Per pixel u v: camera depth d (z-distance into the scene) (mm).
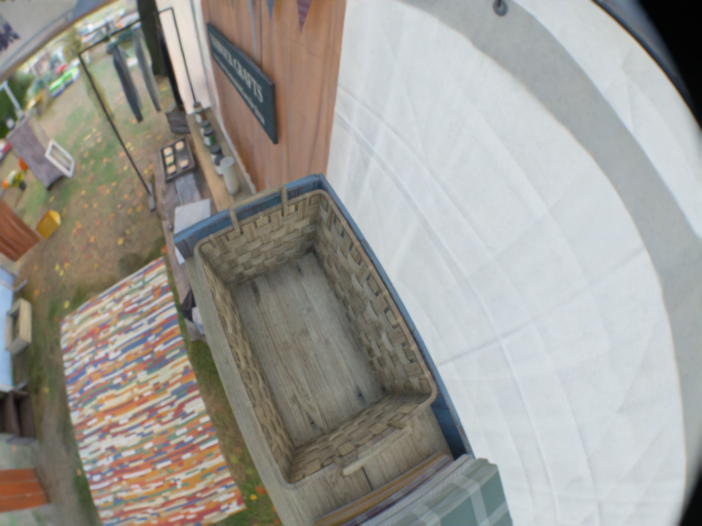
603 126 97
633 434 105
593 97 92
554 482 260
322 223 485
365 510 356
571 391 227
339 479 418
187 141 1835
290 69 587
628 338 127
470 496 235
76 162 3037
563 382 242
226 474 1721
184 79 2020
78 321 2113
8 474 1111
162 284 2255
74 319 2119
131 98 1478
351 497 405
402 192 497
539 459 301
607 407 158
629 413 118
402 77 346
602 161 117
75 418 1778
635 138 66
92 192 2740
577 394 215
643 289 102
